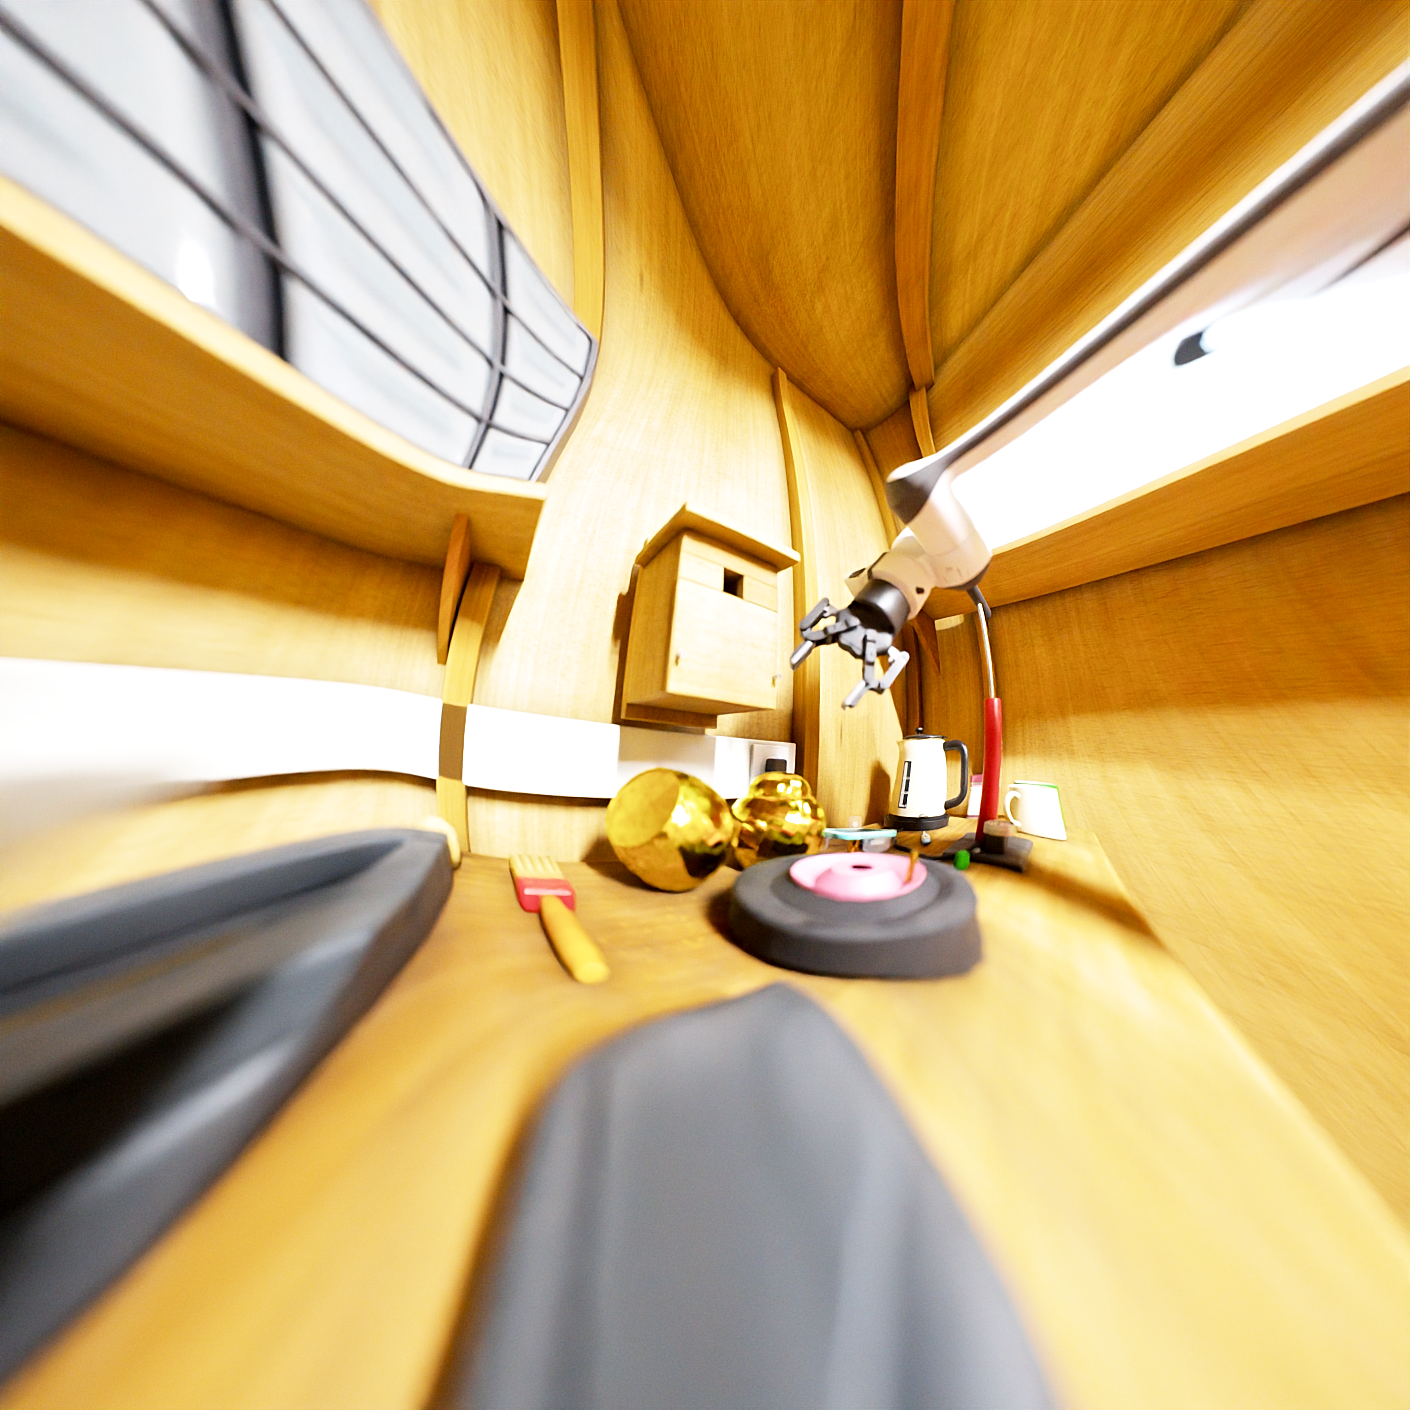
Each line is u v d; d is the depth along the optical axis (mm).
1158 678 530
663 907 305
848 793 790
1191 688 515
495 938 173
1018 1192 107
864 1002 141
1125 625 557
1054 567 527
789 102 683
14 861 54
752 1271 59
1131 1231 112
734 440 726
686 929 260
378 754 283
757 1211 62
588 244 510
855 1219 64
